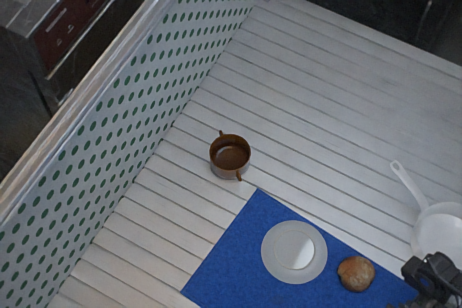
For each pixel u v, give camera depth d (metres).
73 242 1.771
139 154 1.923
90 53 1.641
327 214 1.929
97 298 1.817
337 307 1.800
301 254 1.849
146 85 1.736
